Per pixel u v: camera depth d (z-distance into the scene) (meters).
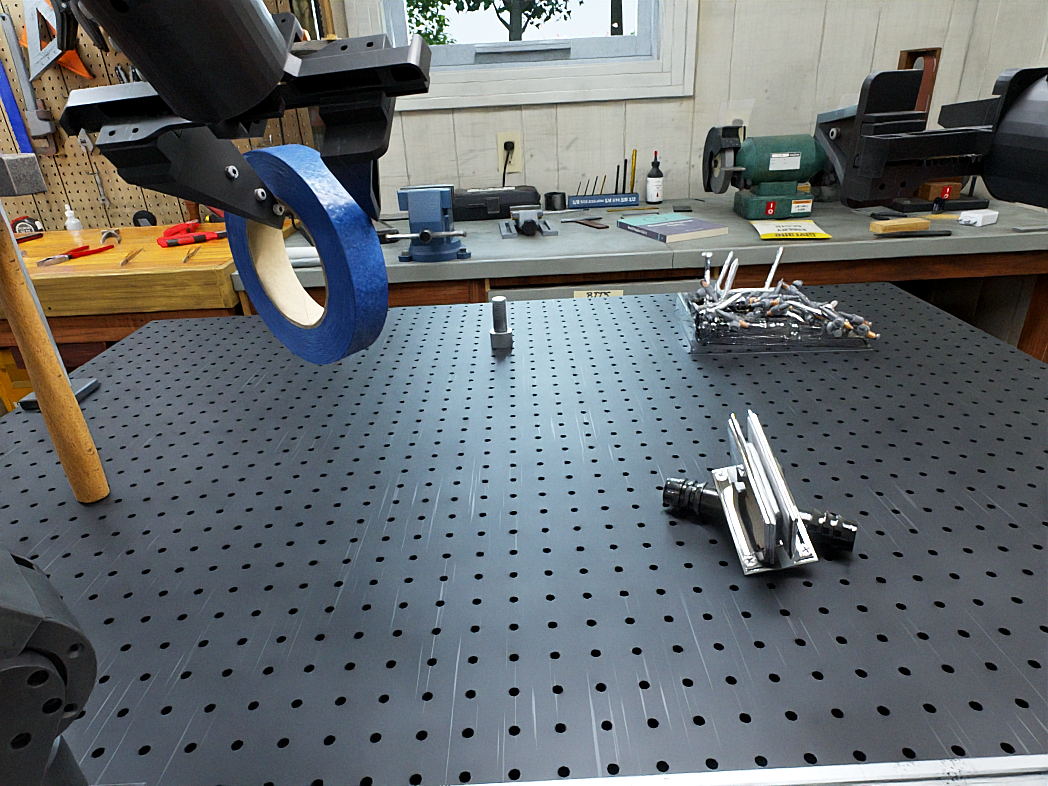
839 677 0.376
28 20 1.740
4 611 0.221
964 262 1.464
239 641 0.424
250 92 0.265
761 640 0.403
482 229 1.737
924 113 0.303
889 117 0.299
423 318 1.012
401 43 1.902
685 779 0.304
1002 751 0.331
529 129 1.946
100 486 0.579
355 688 0.385
